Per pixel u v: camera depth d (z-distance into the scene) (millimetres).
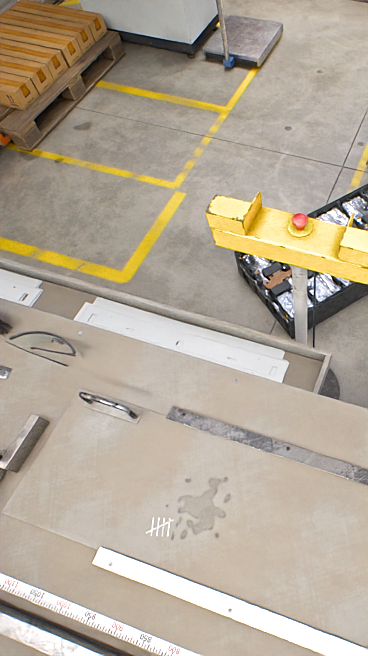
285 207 2387
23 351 876
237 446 783
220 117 2761
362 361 1937
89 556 699
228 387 841
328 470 759
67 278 1070
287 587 677
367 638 646
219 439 788
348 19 3343
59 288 1102
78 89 2787
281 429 802
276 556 698
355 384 1884
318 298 1933
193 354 1010
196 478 755
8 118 2516
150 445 783
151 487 748
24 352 875
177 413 808
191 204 2394
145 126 2714
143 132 2686
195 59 3072
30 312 921
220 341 1027
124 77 2963
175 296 2100
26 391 835
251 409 820
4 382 844
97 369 858
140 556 697
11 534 714
